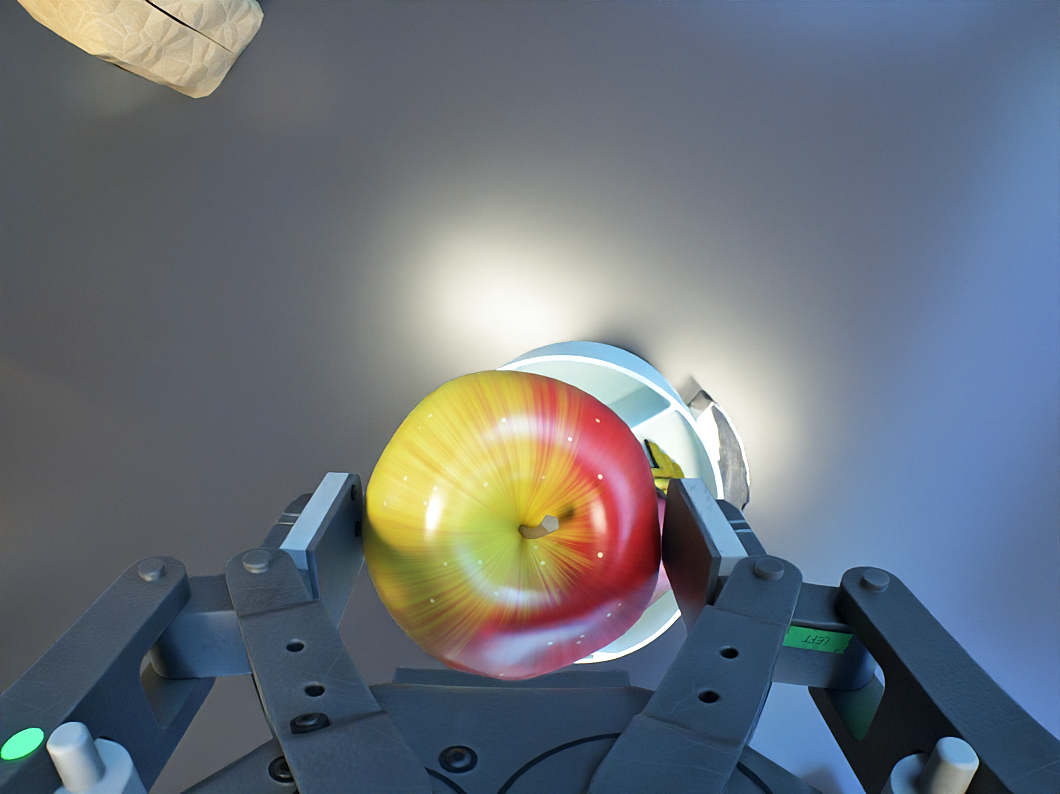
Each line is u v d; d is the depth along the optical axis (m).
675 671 0.071
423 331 0.418
